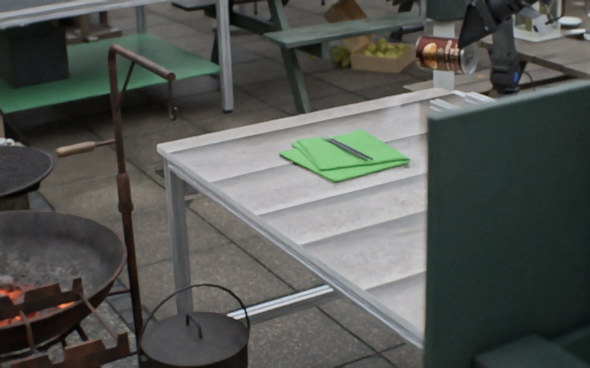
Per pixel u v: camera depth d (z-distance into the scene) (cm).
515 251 113.8
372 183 232.4
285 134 268.4
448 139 103.7
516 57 255.7
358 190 228.7
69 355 205.8
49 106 580.2
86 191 448.6
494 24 196.7
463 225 108.4
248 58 665.4
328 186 231.8
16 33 536.9
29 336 226.6
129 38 631.7
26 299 231.1
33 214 290.2
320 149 251.5
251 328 326.8
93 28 781.8
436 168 104.1
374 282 185.4
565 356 113.8
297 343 316.6
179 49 596.2
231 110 550.7
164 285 358.4
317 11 803.9
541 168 112.0
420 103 290.5
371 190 228.4
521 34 372.8
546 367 111.7
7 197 365.3
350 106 290.1
